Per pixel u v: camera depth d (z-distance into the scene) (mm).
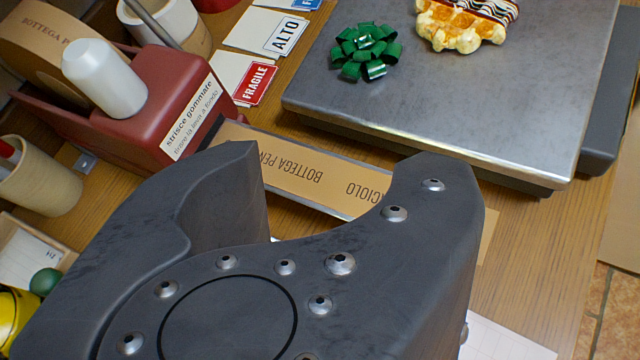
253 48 594
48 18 381
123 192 529
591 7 419
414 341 67
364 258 82
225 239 133
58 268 464
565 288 376
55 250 503
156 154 383
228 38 615
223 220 130
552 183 354
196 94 399
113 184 539
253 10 631
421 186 110
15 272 501
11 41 371
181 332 68
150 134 368
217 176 123
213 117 433
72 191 528
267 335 67
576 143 358
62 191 514
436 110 402
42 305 75
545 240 399
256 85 560
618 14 436
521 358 358
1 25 388
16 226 534
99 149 505
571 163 351
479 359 364
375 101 421
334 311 71
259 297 74
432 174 120
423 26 427
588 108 371
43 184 487
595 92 379
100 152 508
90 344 67
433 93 411
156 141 373
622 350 1089
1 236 522
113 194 531
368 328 67
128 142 377
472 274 97
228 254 83
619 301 1142
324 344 65
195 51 584
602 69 411
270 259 83
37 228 519
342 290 75
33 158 473
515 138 372
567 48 403
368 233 89
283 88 553
